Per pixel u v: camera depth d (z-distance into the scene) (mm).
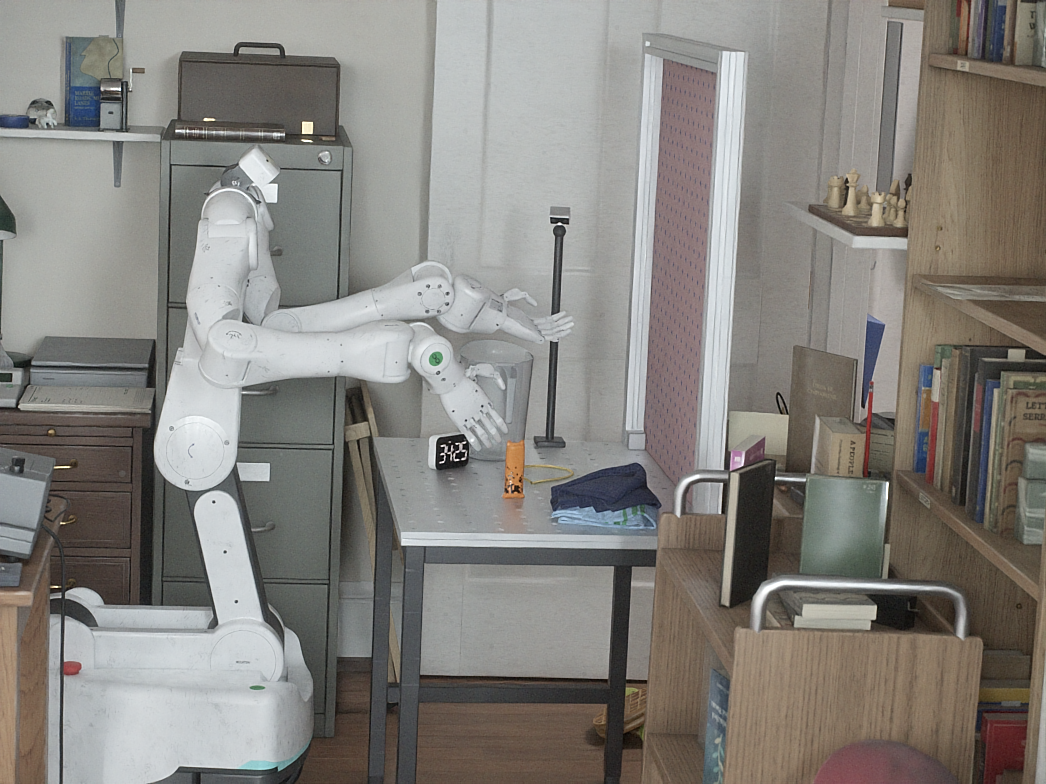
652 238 5119
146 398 5405
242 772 4604
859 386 6050
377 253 6045
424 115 5998
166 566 5451
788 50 5835
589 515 4463
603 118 5837
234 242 4411
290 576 5484
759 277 5928
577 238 5890
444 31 5772
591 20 5802
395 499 4593
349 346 4357
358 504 6150
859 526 3655
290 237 5352
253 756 4592
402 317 4830
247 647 4739
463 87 5798
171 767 4596
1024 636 4096
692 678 4040
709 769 3752
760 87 5857
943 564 4060
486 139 5832
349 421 5700
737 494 3607
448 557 4370
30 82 5888
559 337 4964
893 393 6850
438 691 5234
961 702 3368
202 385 4644
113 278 5990
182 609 4893
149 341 5894
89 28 5880
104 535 5374
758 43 5838
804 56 5840
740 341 5949
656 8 5798
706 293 4354
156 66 5912
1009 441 3554
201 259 4386
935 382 3888
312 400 5419
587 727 5716
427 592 6004
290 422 5423
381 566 5172
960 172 3947
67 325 5998
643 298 5142
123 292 5998
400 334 4384
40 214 5945
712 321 4339
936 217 3956
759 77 5852
